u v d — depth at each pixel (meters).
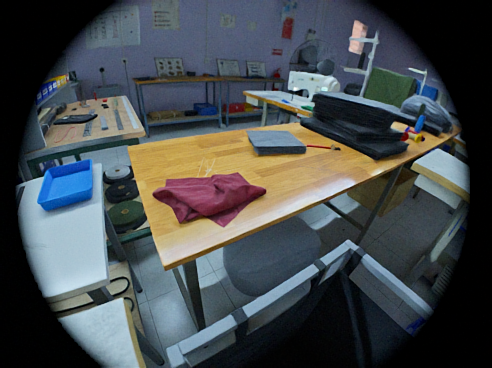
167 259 0.374
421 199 2.001
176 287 1.077
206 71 3.394
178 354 0.260
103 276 0.328
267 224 0.480
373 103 0.985
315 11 3.796
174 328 0.897
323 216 1.673
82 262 0.345
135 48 2.649
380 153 0.846
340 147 0.946
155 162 0.692
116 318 0.273
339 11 4.079
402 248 1.404
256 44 3.588
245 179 0.634
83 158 2.256
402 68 4.935
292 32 3.818
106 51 2.463
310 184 0.639
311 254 1.110
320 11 3.851
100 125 0.890
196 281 0.506
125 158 2.309
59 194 0.499
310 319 0.649
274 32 3.631
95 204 0.486
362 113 0.928
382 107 0.905
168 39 2.816
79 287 0.304
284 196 0.573
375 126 0.915
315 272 0.394
